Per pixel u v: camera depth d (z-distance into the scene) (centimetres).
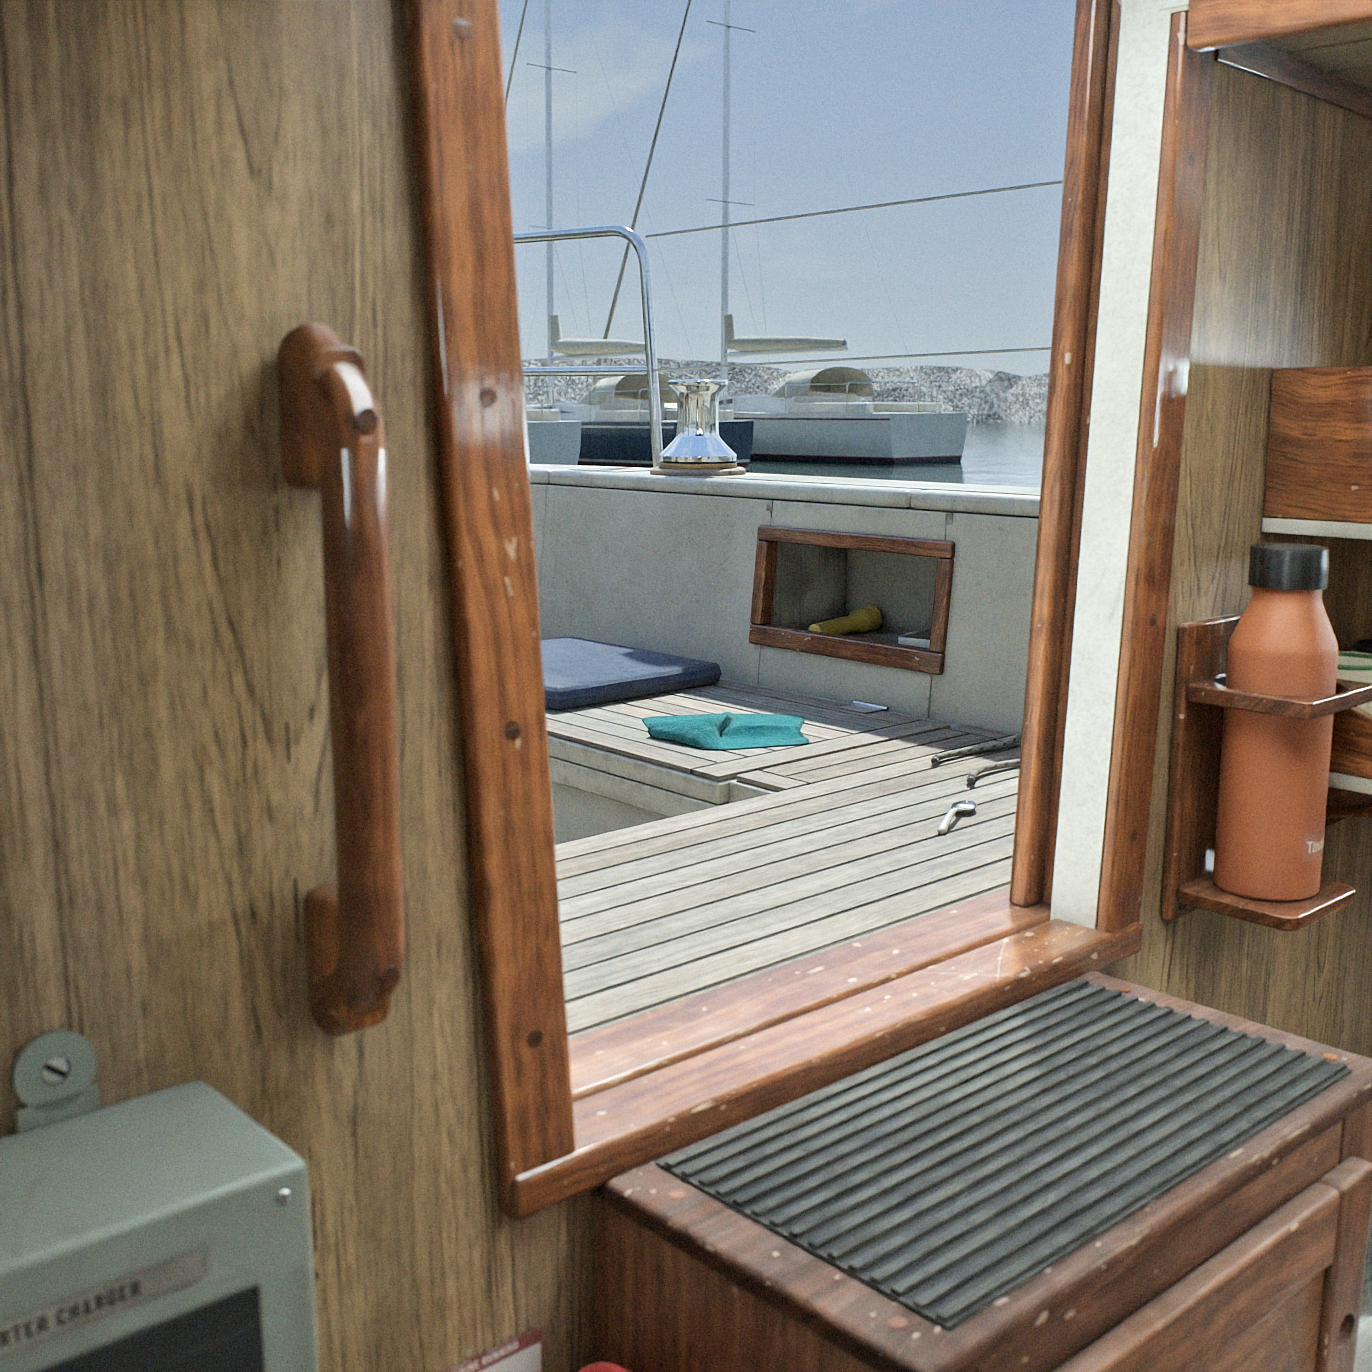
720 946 134.2
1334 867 140.8
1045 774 117.6
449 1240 76.9
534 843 75.5
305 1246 59.4
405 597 70.0
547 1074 78.2
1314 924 139.6
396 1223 74.5
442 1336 77.4
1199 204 107.8
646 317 328.3
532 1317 81.4
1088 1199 77.7
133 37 58.3
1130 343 108.5
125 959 63.3
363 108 65.2
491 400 70.2
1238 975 130.8
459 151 67.2
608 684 241.3
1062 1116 87.1
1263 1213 85.4
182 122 60.0
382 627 63.1
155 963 64.2
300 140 63.5
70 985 61.9
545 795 75.6
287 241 63.7
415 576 70.2
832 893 148.6
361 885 64.5
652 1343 80.2
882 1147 83.3
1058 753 117.4
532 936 76.3
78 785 61.0
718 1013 98.2
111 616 60.9
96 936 62.3
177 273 60.8
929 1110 87.6
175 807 63.9
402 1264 75.1
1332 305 125.6
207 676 64.0
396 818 65.0
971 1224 75.4
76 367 58.6
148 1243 54.9
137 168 59.1
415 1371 76.6
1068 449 113.7
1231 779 115.8
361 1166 72.7
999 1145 83.4
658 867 157.0
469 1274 78.1
